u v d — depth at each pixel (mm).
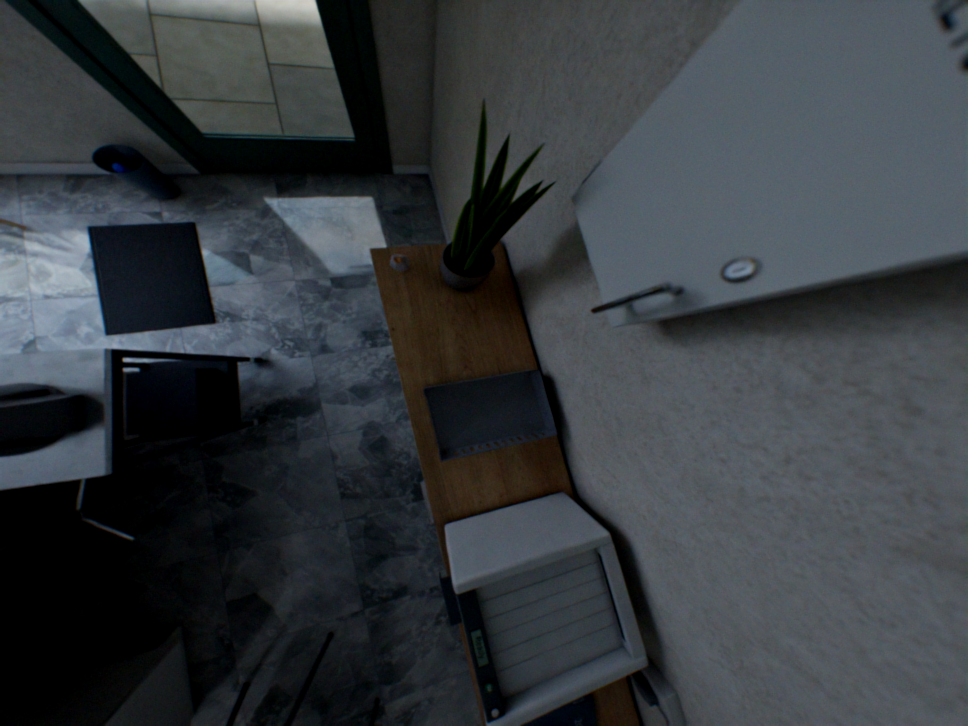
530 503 703
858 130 148
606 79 371
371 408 1427
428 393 714
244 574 1224
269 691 1182
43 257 1249
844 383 227
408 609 1328
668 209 257
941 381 184
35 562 1099
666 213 260
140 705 920
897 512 216
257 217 1454
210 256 1383
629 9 320
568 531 575
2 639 997
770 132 180
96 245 1289
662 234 268
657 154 255
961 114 122
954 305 173
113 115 1094
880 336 203
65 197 1299
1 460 623
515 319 796
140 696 925
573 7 394
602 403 552
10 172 1260
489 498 709
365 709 1238
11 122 1063
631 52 330
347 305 1479
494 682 479
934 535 201
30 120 1066
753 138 189
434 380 725
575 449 711
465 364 748
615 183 307
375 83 1114
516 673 508
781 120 174
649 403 434
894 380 202
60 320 1227
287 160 1437
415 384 714
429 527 1398
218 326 1345
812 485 262
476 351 759
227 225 1420
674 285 269
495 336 776
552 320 667
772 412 279
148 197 1367
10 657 1004
